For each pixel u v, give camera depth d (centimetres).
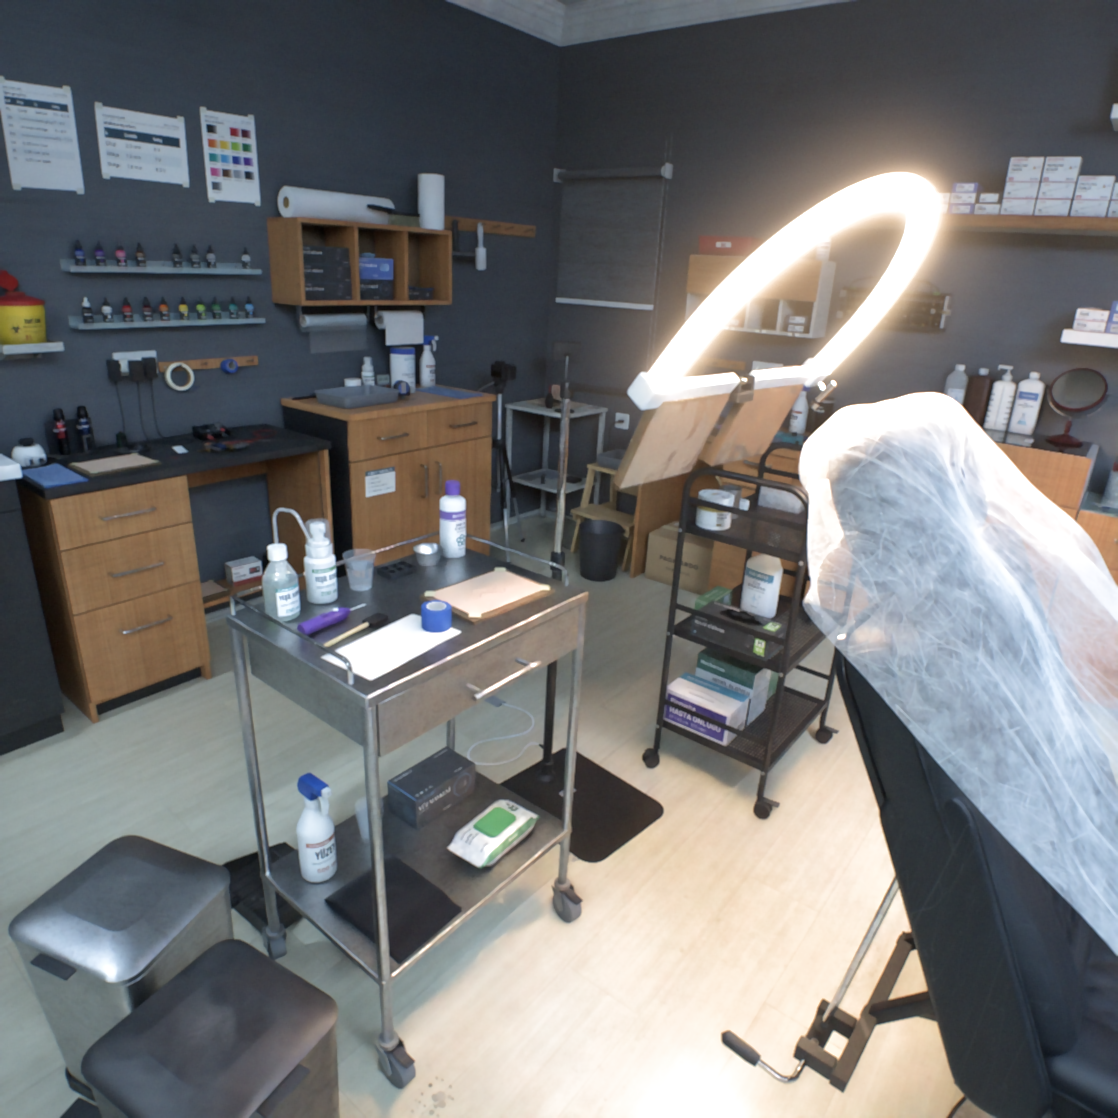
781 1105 137.0
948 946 86.2
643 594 361.8
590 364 421.5
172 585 247.3
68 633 231.8
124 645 239.5
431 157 338.8
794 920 179.3
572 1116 133.8
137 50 236.1
